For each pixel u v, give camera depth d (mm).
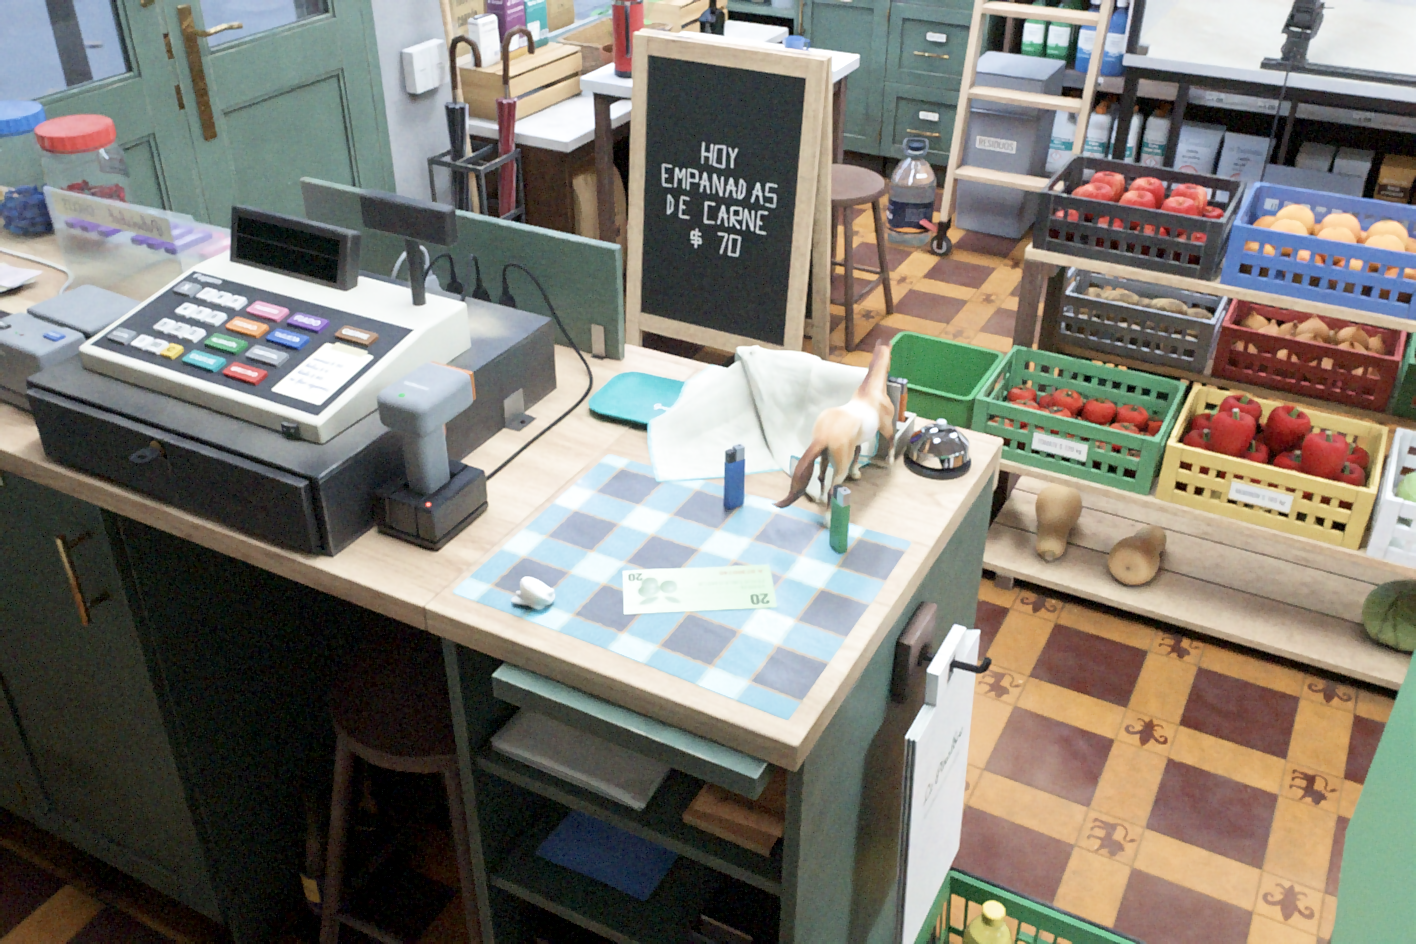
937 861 1615
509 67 3824
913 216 4525
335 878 1923
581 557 1424
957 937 2137
